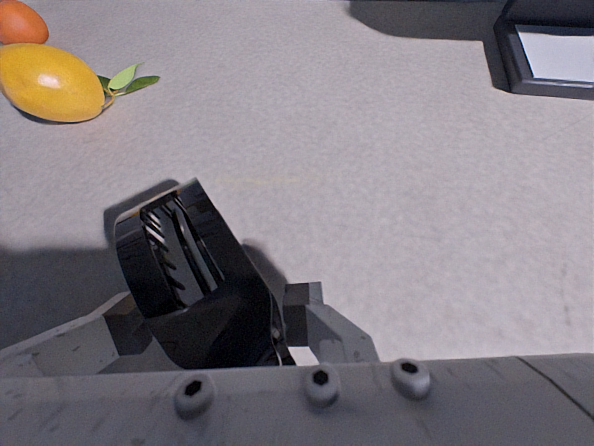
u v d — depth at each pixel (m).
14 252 0.144
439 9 0.264
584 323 0.111
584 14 0.204
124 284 0.131
